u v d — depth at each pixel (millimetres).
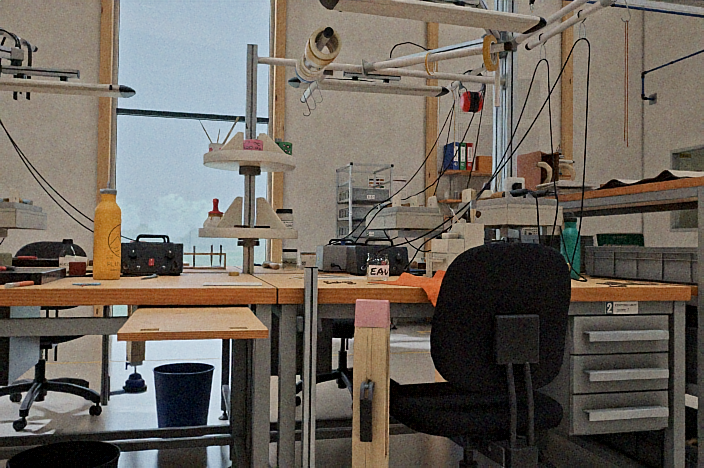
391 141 7337
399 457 2596
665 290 1847
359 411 1465
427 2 2015
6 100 6328
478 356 1536
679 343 1867
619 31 8140
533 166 3038
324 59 2061
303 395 1549
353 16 7251
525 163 3098
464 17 2081
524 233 7744
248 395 2348
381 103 7315
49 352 4948
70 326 1456
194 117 6821
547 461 1723
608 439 2338
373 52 7303
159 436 2338
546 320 1589
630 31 8182
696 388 1885
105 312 3043
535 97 7818
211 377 2862
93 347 5215
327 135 7147
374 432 1455
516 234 2496
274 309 1704
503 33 2666
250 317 1330
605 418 1761
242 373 2275
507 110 2639
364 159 7251
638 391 1835
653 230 7978
